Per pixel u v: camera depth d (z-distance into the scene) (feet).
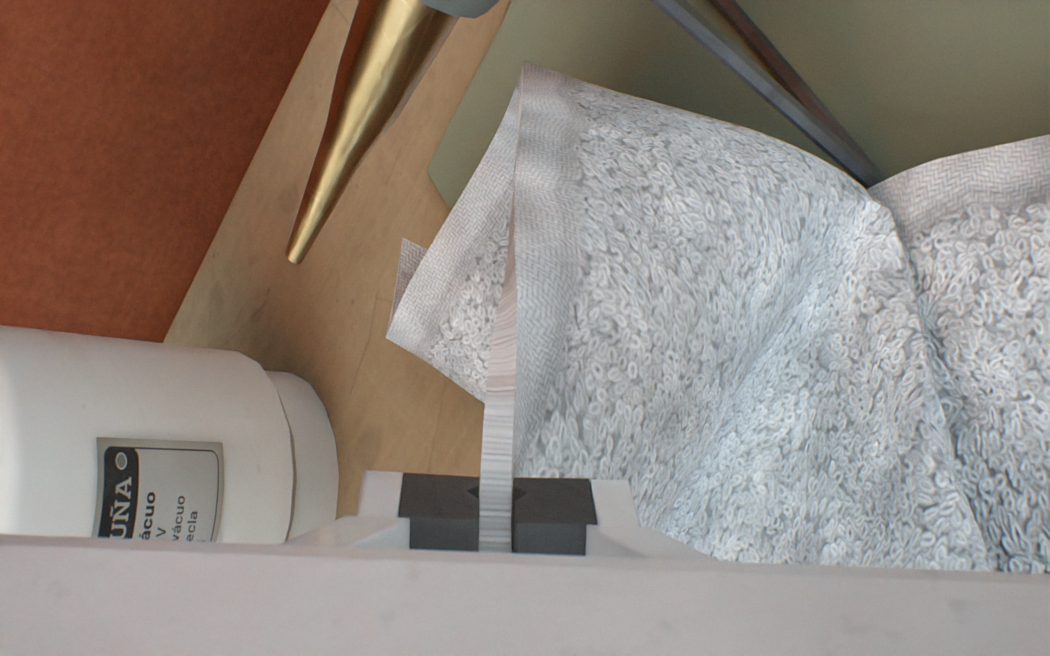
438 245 1.099
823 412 0.906
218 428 1.231
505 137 1.039
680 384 0.769
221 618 0.429
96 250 1.582
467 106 1.234
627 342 0.737
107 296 1.629
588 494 0.620
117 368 1.195
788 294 0.856
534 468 0.687
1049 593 0.462
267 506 1.258
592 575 0.462
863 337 0.886
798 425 0.920
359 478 1.307
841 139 0.986
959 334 0.874
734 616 0.441
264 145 1.426
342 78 0.830
